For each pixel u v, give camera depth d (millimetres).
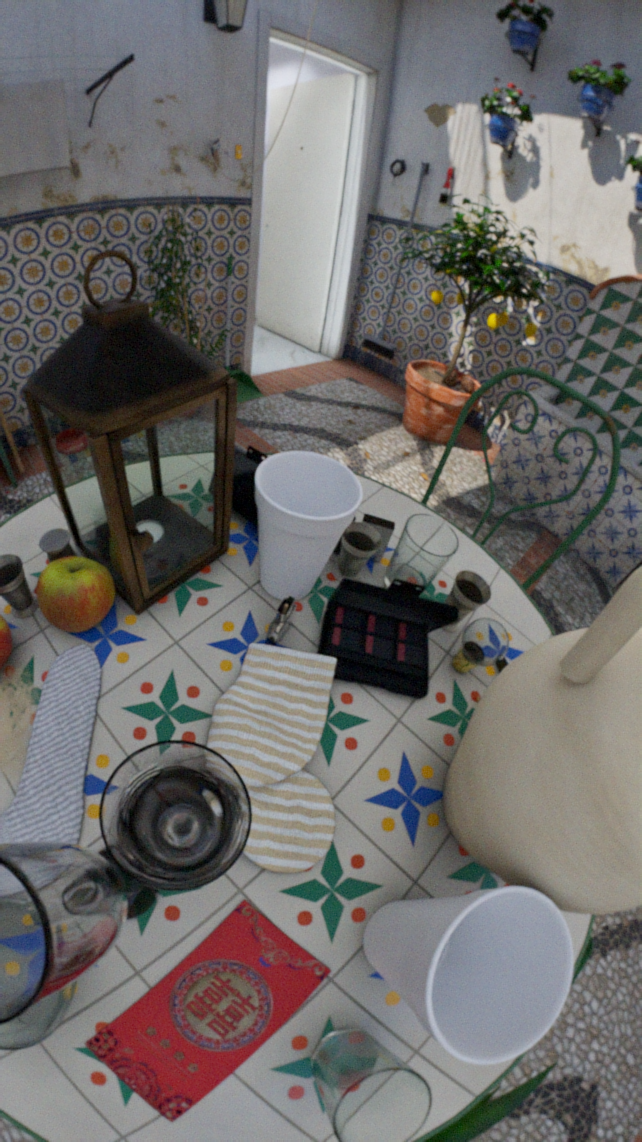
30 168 869
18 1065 138
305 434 1919
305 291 2480
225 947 209
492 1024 101
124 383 231
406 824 262
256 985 191
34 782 278
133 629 378
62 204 1132
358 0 686
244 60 892
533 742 153
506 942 140
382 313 2231
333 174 1706
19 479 1683
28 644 364
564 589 1310
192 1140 111
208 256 1632
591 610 1240
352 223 1876
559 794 129
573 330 1292
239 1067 151
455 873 232
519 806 147
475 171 1196
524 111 742
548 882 125
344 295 2264
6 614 385
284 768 276
